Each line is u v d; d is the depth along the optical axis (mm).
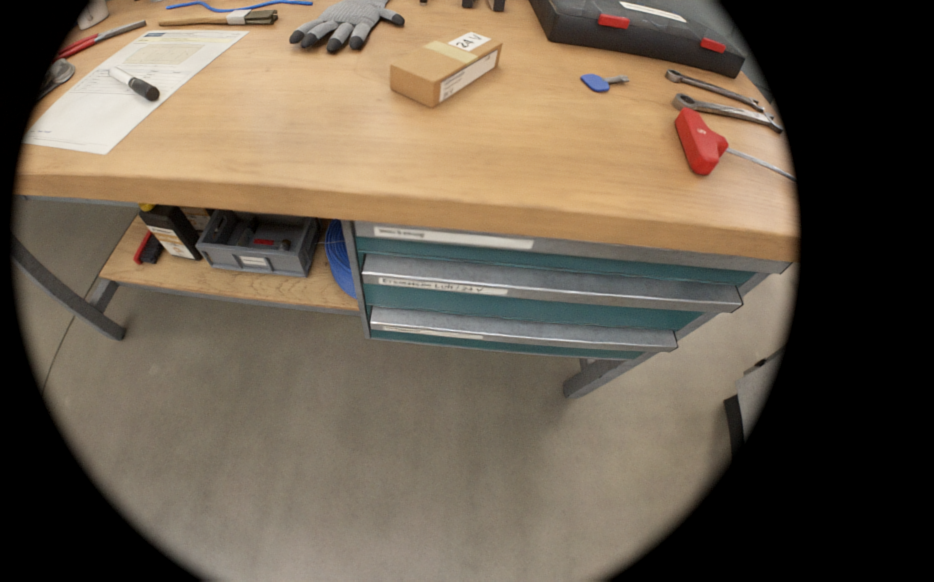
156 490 801
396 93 377
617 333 532
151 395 957
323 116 349
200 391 975
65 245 1284
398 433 928
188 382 989
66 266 1221
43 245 1280
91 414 902
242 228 1092
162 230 905
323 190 287
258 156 310
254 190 295
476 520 800
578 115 361
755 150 345
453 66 357
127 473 816
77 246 1282
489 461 885
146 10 590
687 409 950
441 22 509
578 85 402
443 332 540
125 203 1403
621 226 285
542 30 506
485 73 410
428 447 907
